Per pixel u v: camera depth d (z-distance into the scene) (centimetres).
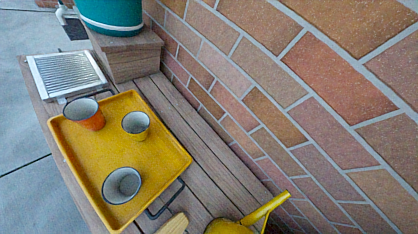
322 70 21.6
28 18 127.5
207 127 53.4
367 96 18.6
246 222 31.1
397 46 14.2
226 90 41.2
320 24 18.8
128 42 37.5
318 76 22.5
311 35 20.3
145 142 38.4
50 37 126.6
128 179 30.4
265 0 22.3
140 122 38.2
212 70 41.1
